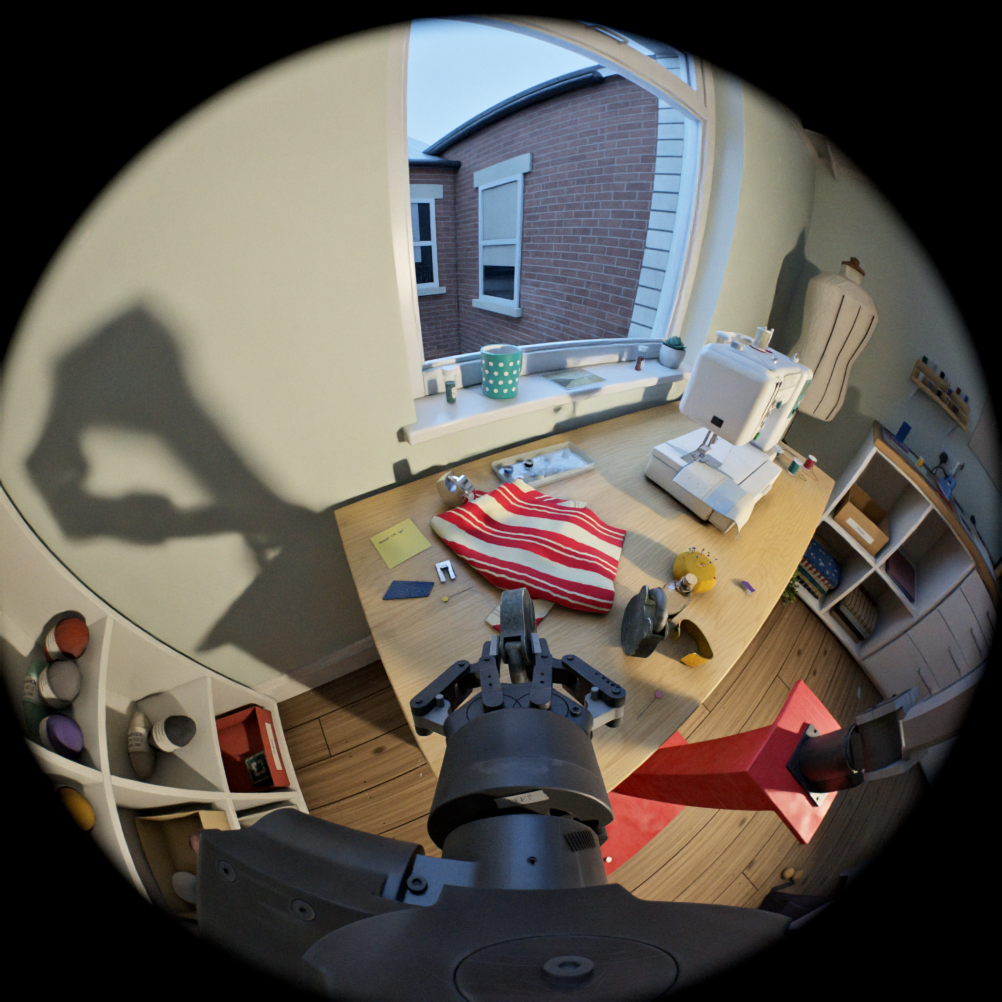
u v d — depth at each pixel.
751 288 0.733
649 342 0.846
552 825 0.071
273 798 0.518
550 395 0.614
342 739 0.820
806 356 0.768
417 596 0.406
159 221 0.120
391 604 0.399
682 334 0.863
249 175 0.151
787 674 0.905
